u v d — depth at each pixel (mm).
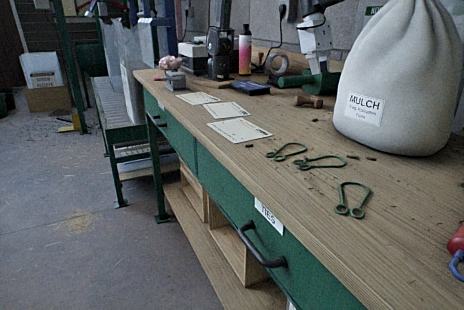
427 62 484
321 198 433
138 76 1325
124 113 2269
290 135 659
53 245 1607
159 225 1764
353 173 500
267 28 1561
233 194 647
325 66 852
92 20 5318
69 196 2046
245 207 602
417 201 424
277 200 429
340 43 1141
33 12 4907
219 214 1358
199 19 2386
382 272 306
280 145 609
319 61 813
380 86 530
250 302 1036
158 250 1576
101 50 3806
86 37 5367
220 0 1011
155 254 1549
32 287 1356
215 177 733
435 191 448
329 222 382
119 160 1826
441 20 477
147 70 1445
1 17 4764
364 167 520
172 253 1556
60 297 1308
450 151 581
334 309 396
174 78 1019
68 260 1508
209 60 1154
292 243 463
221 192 714
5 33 4862
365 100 556
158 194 1723
